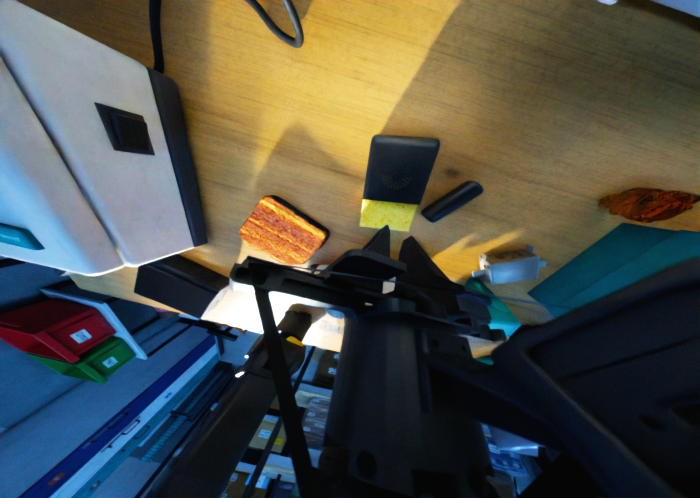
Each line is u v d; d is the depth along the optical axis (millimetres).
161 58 162
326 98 168
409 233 237
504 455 1463
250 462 2221
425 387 56
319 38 147
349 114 173
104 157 146
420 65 149
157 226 203
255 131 191
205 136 200
